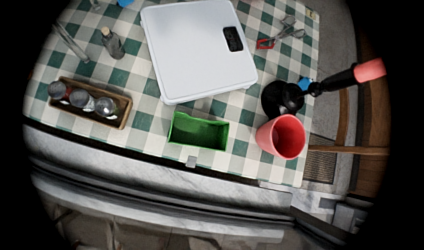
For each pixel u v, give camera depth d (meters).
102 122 0.360
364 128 1.491
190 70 0.395
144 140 0.394
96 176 0.557
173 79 0.383
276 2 0.541
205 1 0.423
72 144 0.558
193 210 0.581
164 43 0.386
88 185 0.507
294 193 1.336
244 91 0.471
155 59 0.376
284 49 0.523
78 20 0.378
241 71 0.428
